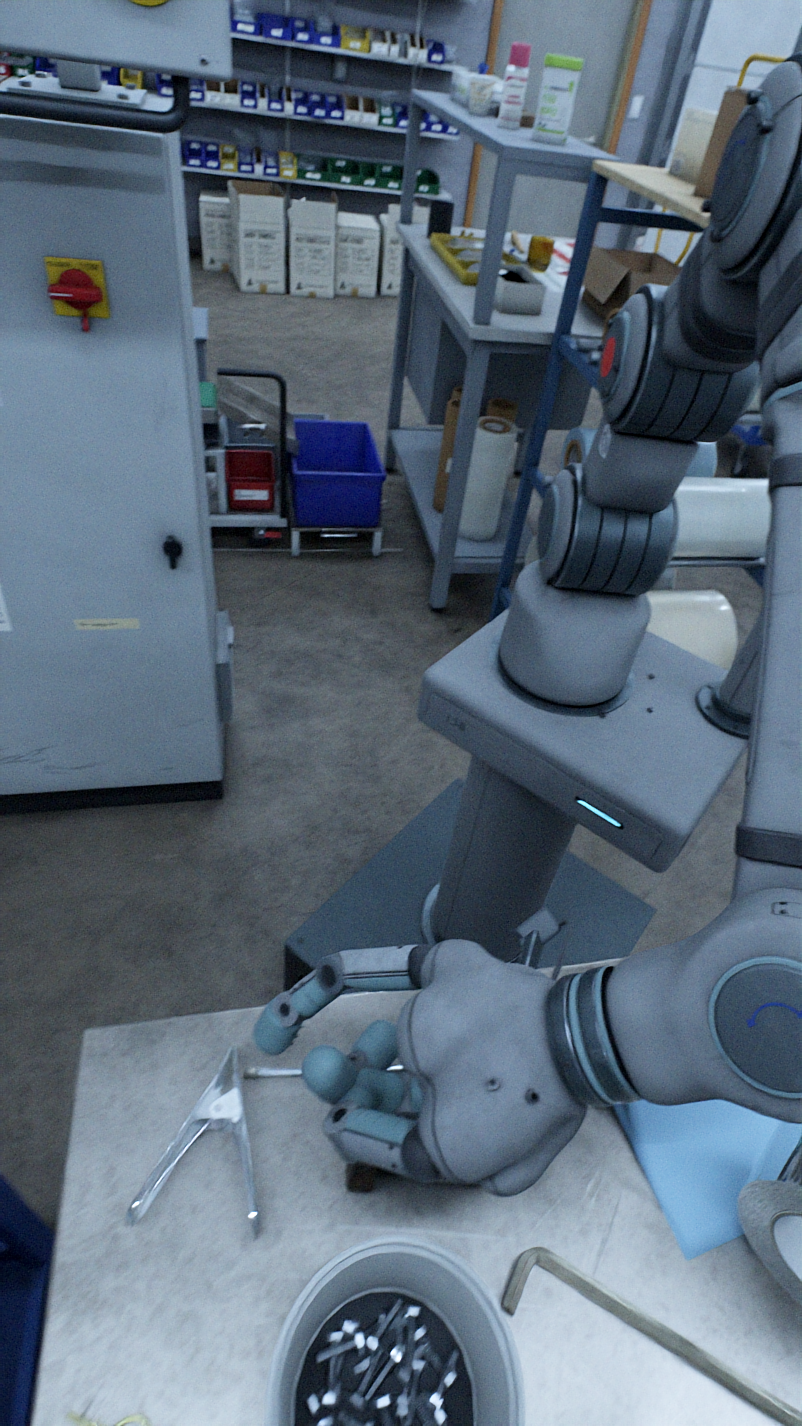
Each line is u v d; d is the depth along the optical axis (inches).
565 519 27.45
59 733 59.63
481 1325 15.41
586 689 31.39
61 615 52.23
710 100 203.37
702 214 48.72
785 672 14.34
